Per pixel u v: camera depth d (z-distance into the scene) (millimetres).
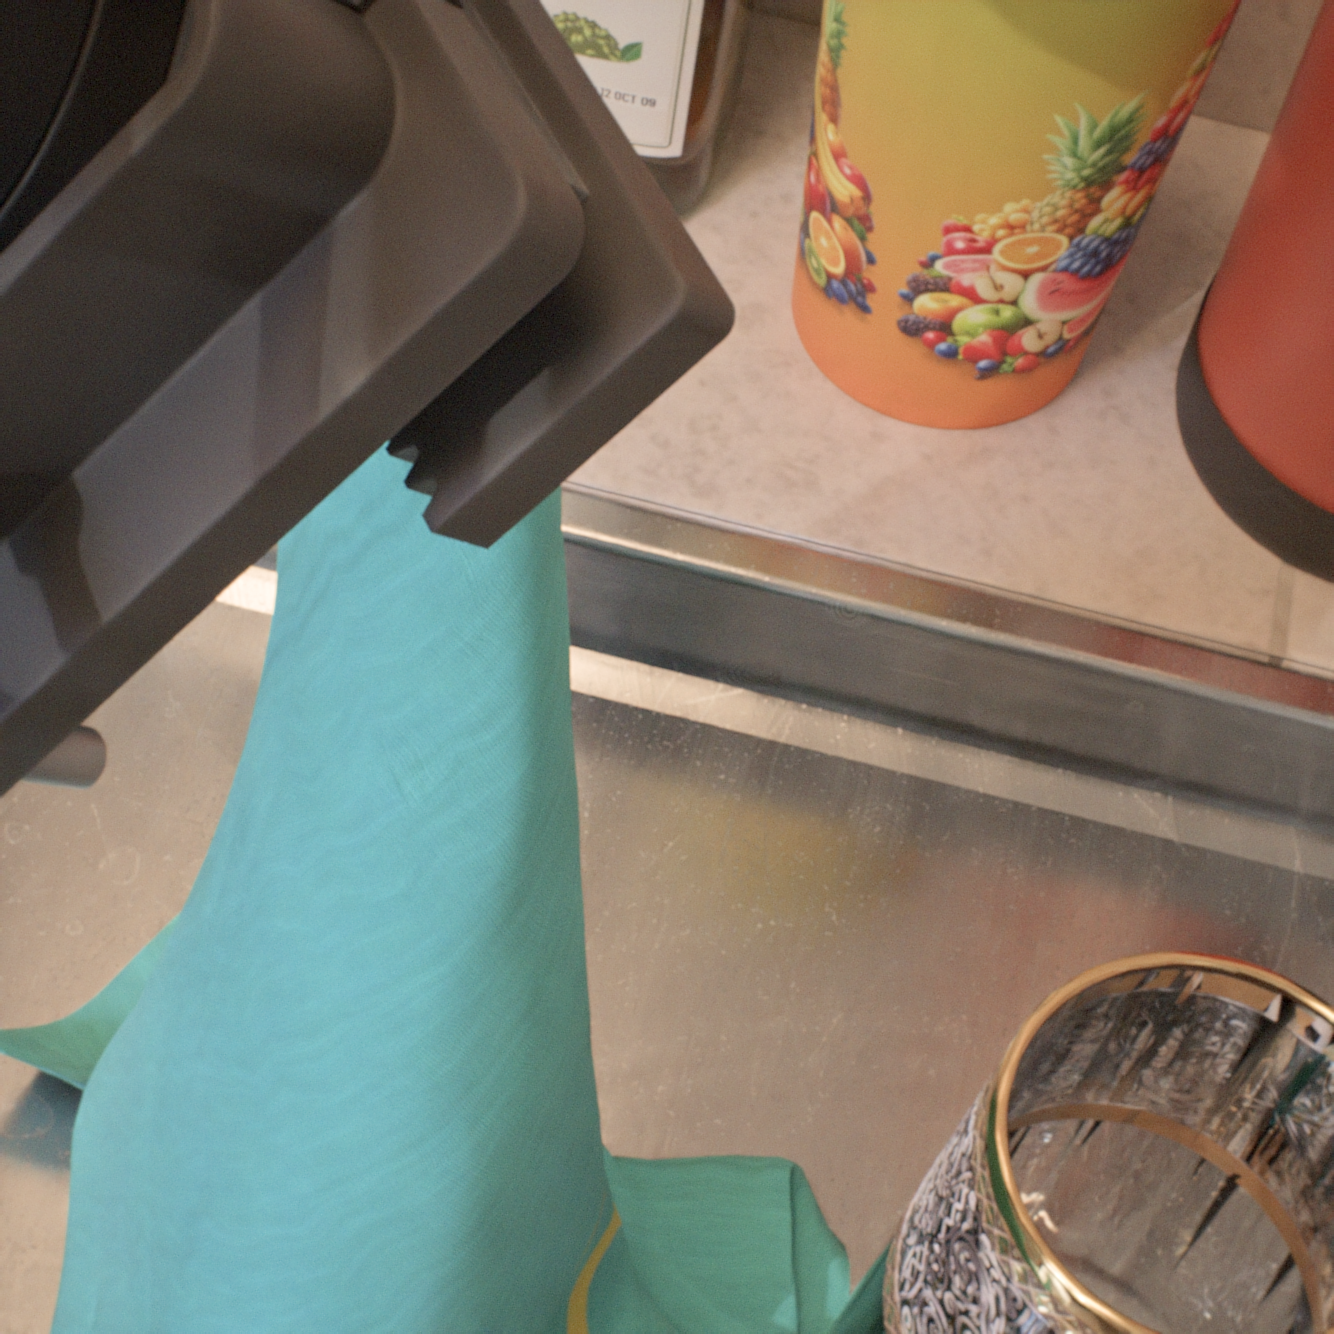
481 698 296
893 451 561
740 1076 522
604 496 548
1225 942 550
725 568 540
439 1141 339
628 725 565
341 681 305
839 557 544
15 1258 486
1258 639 543
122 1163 432
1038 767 566
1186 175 616
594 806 553
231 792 372
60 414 182
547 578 293
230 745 552
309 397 178
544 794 312
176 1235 385
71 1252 463
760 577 539
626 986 530
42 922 525
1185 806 564
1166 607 545
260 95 166
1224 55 612
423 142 175
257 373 180
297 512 185
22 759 194
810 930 541
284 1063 338
